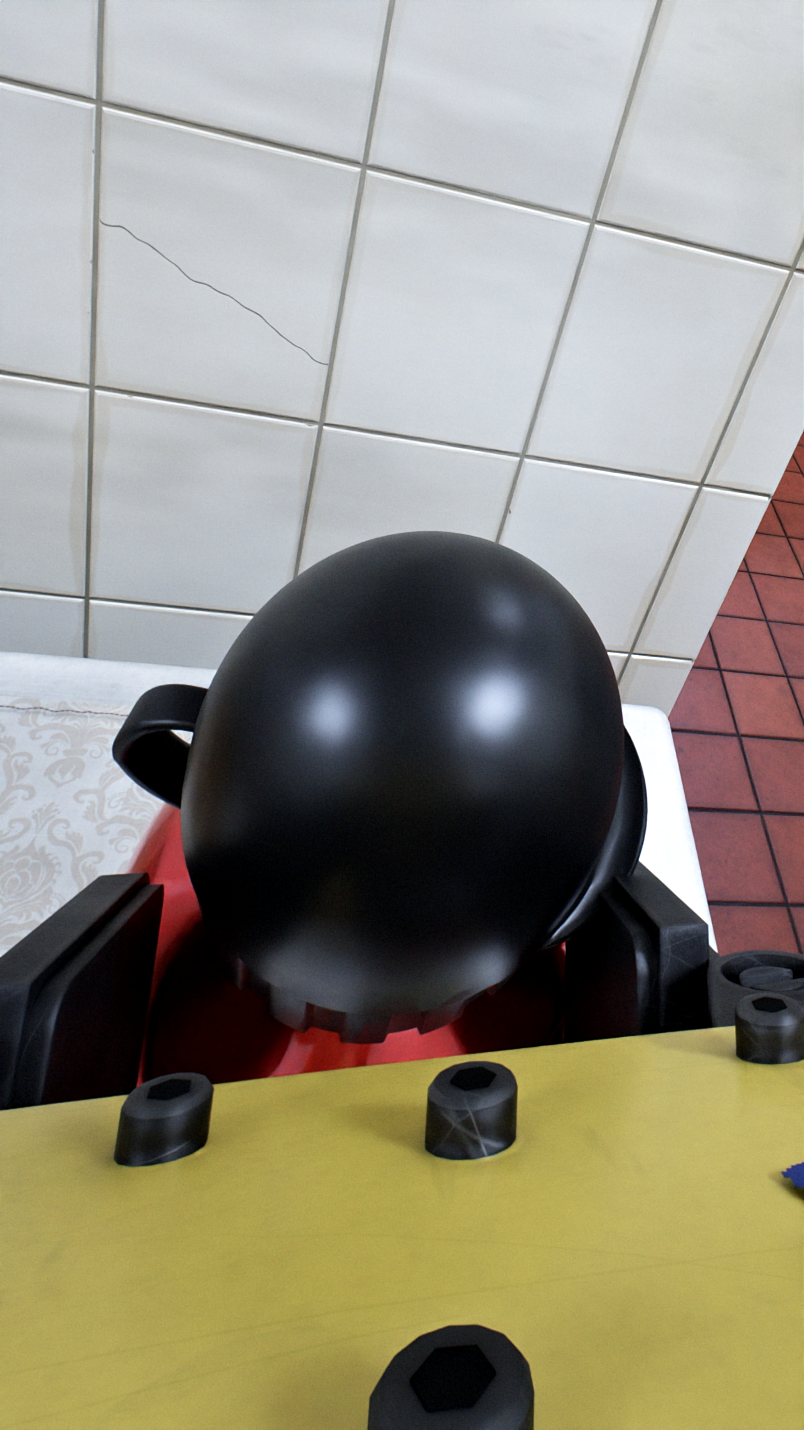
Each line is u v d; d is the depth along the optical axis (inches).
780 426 27.61
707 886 56.03
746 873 57.63
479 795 3.21
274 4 19.56
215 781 3.33
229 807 3.25
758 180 23.35
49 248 21.54
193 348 23.41
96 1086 3.35
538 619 3.72
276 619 3.62
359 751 3.16
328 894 3.10
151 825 4.86
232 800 3.25
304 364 24.12
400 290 23.44
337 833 3.10
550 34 20.73
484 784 3.22
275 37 19.90
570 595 4.16
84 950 3.25
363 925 3.12
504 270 23.58
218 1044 3.97
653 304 24.78
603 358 25.43
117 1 19.08
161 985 4.14
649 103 21.88
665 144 22.47
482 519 27.75
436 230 22.75
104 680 20.36
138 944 3.79
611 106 21.80
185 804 3.58
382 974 3.23
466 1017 4.20
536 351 24.98
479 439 26.21
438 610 3.53
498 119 21.55
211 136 20.78
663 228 23.64
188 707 3.99
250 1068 3.93
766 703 71.22
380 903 3.11
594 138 22.14
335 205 22.04
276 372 24.12
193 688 4.06
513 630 3.59
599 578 29.76
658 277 24.37
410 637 3.41
